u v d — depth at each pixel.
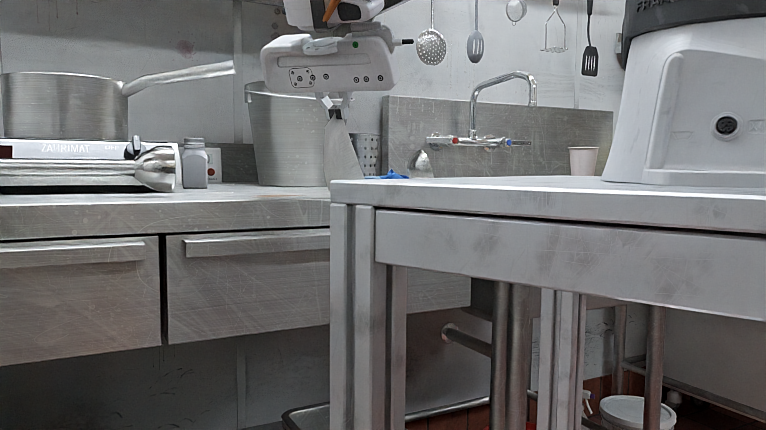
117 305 0.745
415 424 1.896
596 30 2.139
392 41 0.789
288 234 0.836
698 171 0.358
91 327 0.733
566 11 2.064
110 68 1.404
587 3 2.012
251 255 0.821
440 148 1.789
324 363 1.734
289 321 0.856
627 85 0.435
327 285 0.880
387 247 0.383
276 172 1.256
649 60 0.405
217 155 1.409
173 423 1.542
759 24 0.365
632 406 1.901
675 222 0.270
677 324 2.174
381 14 1.728
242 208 0.802
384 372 0.420
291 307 0.855
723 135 0.362
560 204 0.305
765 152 0.360
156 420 1.521
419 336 1.885
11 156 0.859
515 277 0.326
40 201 0.732
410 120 1.738
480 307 1.420
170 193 0.948
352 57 0.809
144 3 1.427
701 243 0.266
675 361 2.192
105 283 0.736
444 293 0.982
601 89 2.176
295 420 1.387
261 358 1.641
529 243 0.319
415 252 0.369
